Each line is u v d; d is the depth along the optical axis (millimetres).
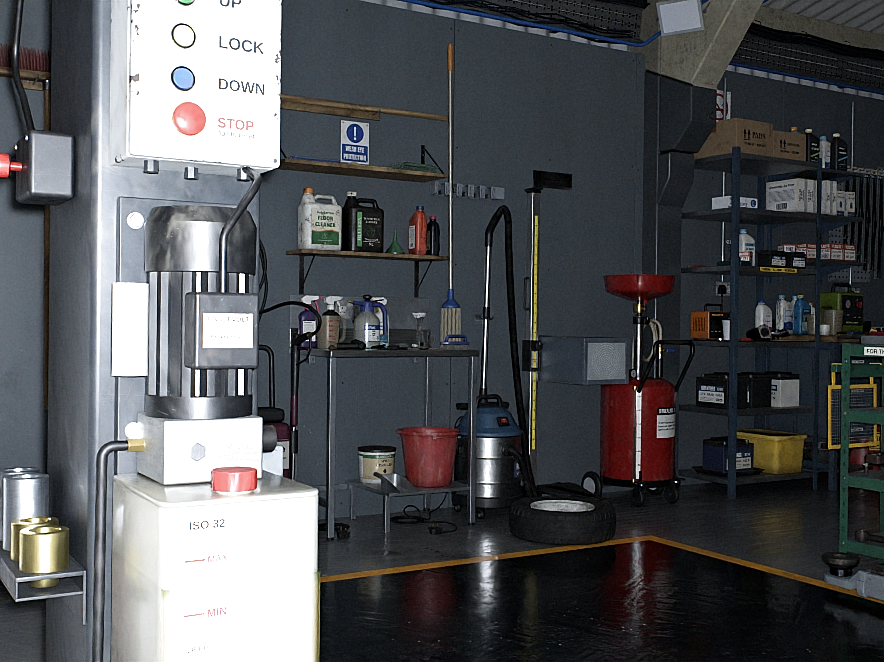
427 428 4999
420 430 4990
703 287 6178
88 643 1324
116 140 1289
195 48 1265
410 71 5133
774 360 6365
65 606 1440
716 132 5816
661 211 5838
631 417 5342
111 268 1329
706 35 5504
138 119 1231
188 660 1119
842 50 6767
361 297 5004
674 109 5708
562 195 5627
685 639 3100
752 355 6399
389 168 4824
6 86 4175
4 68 4079
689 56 5612
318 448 4901
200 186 1388
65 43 1470
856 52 6816
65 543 1324
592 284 5742
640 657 2926
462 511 5163
